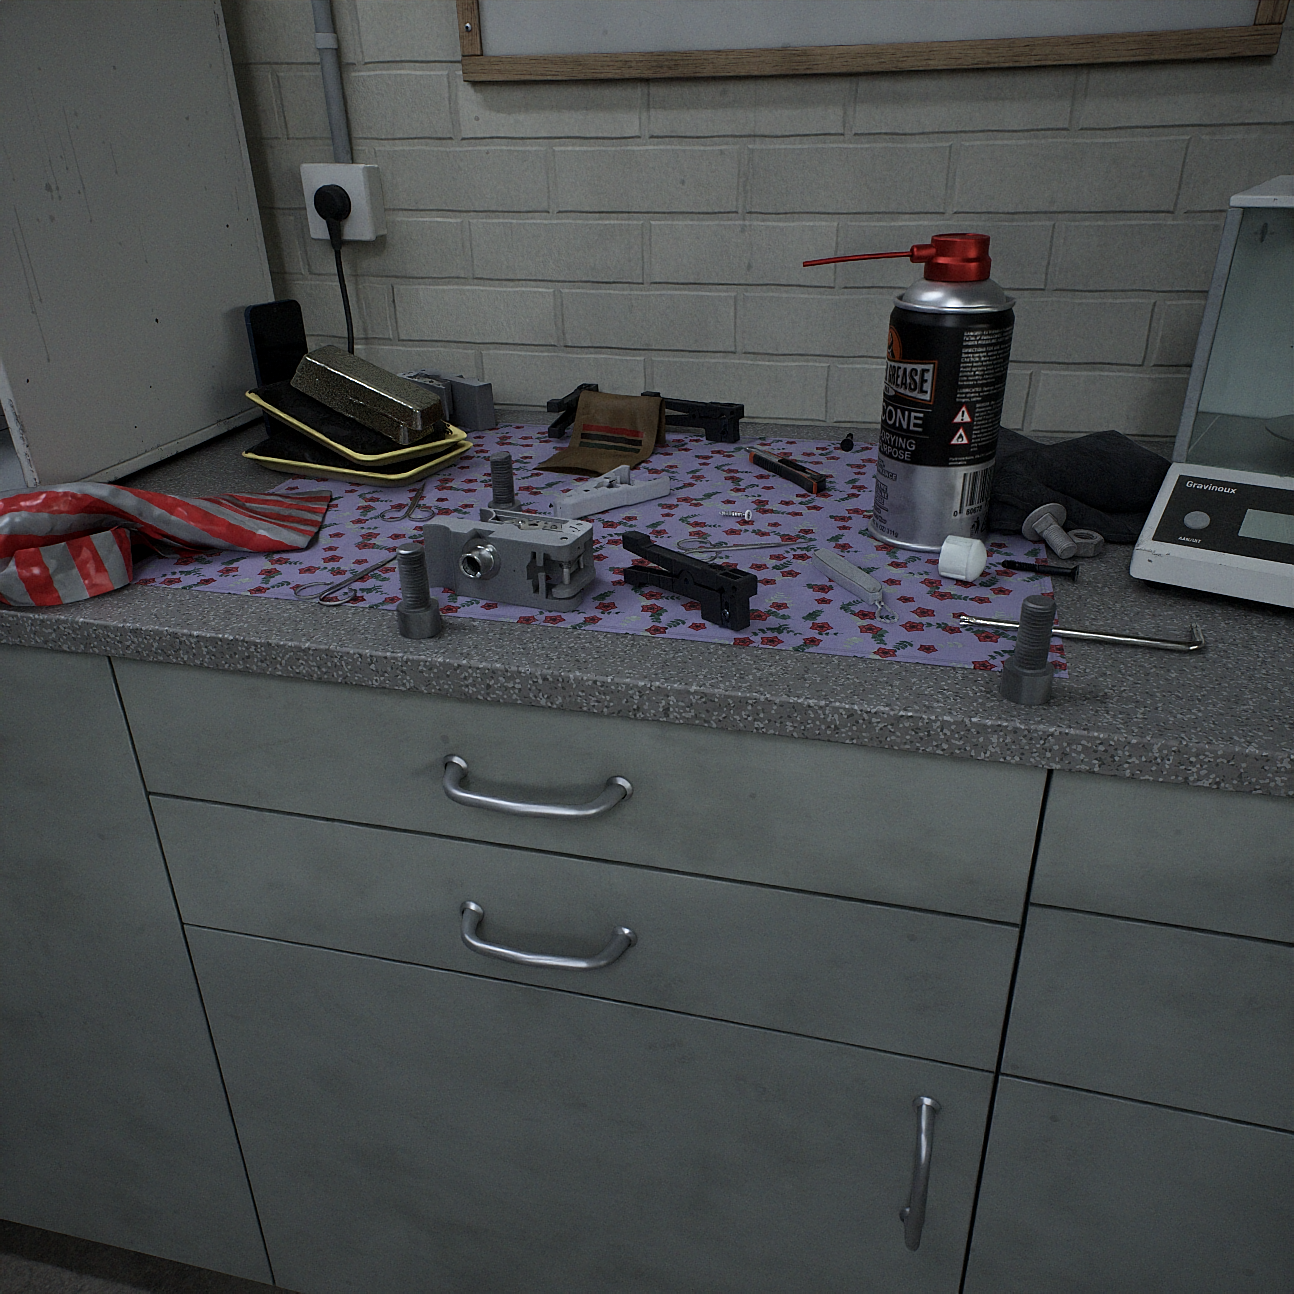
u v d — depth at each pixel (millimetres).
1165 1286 850
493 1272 1077
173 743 865
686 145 1166
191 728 852
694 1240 976
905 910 756
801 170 1148
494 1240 1053
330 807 853
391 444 1073
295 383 1093
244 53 1244
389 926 896
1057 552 878
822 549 878
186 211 1141
